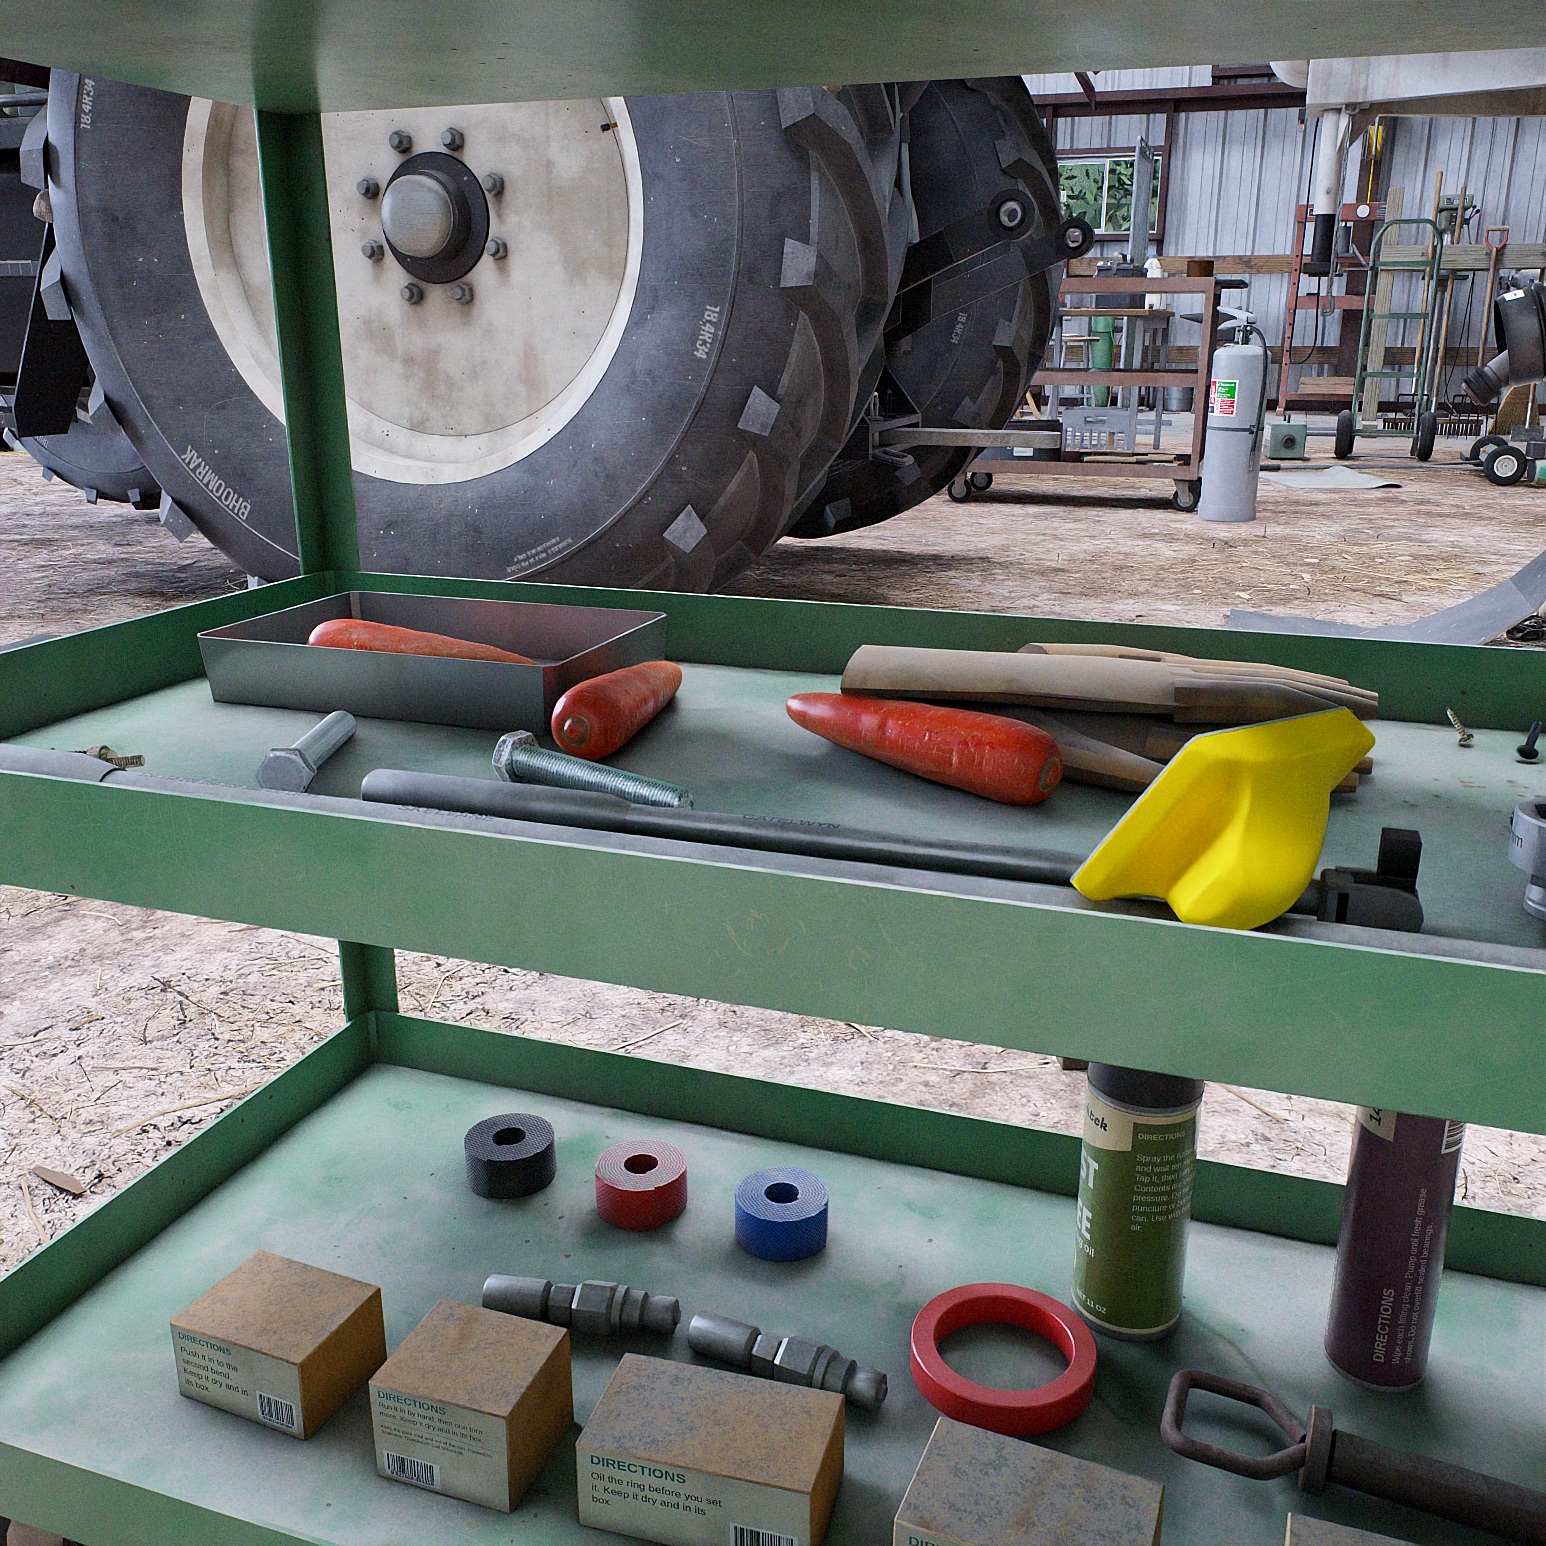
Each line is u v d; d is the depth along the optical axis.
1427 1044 0.409
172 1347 0.827
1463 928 0.535
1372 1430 0.766
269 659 0.827
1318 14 0.630
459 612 0.958
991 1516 0.637
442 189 2.467
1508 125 10.808
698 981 0.485
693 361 2.286
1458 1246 0.891
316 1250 0.913
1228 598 3.791
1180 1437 0.710
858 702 0.715
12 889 1.841
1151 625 0.845
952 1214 0.951
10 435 5.186
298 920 0.537
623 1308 0.828
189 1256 0.908
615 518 2.409
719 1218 0.947
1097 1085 0.804
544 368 2.553
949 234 2.791
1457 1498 0.692
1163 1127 0.789
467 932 0.512
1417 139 11.028
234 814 0.532
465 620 0.958
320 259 0.962
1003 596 3.815
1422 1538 0.698
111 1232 0.890
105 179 2.556
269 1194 0.972
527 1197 0.969
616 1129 1.051
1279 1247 0.917
